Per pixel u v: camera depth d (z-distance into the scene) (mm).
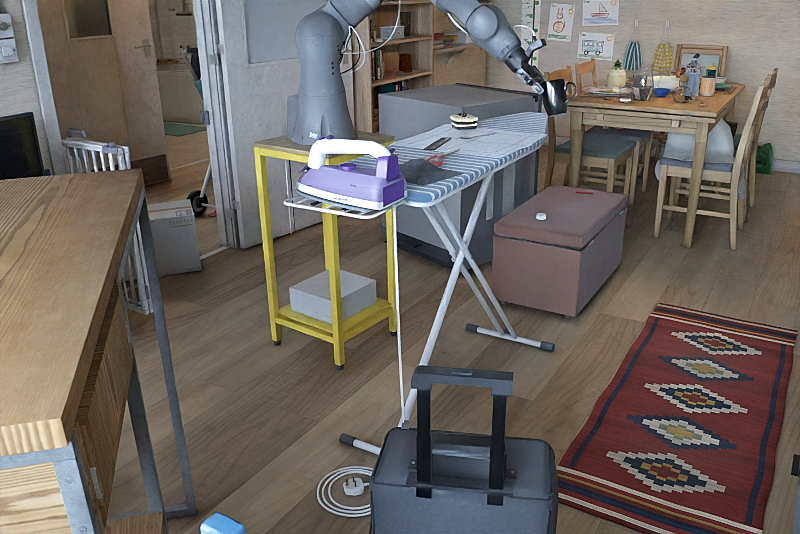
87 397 805
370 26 4313
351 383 2599
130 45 4848
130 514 1920
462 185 1826
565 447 2220
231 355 2807
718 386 2522
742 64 5257
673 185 4228
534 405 2445
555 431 2301
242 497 2023
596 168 5499
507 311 3144
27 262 1059
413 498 1274
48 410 684
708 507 1939
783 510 1924
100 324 921
